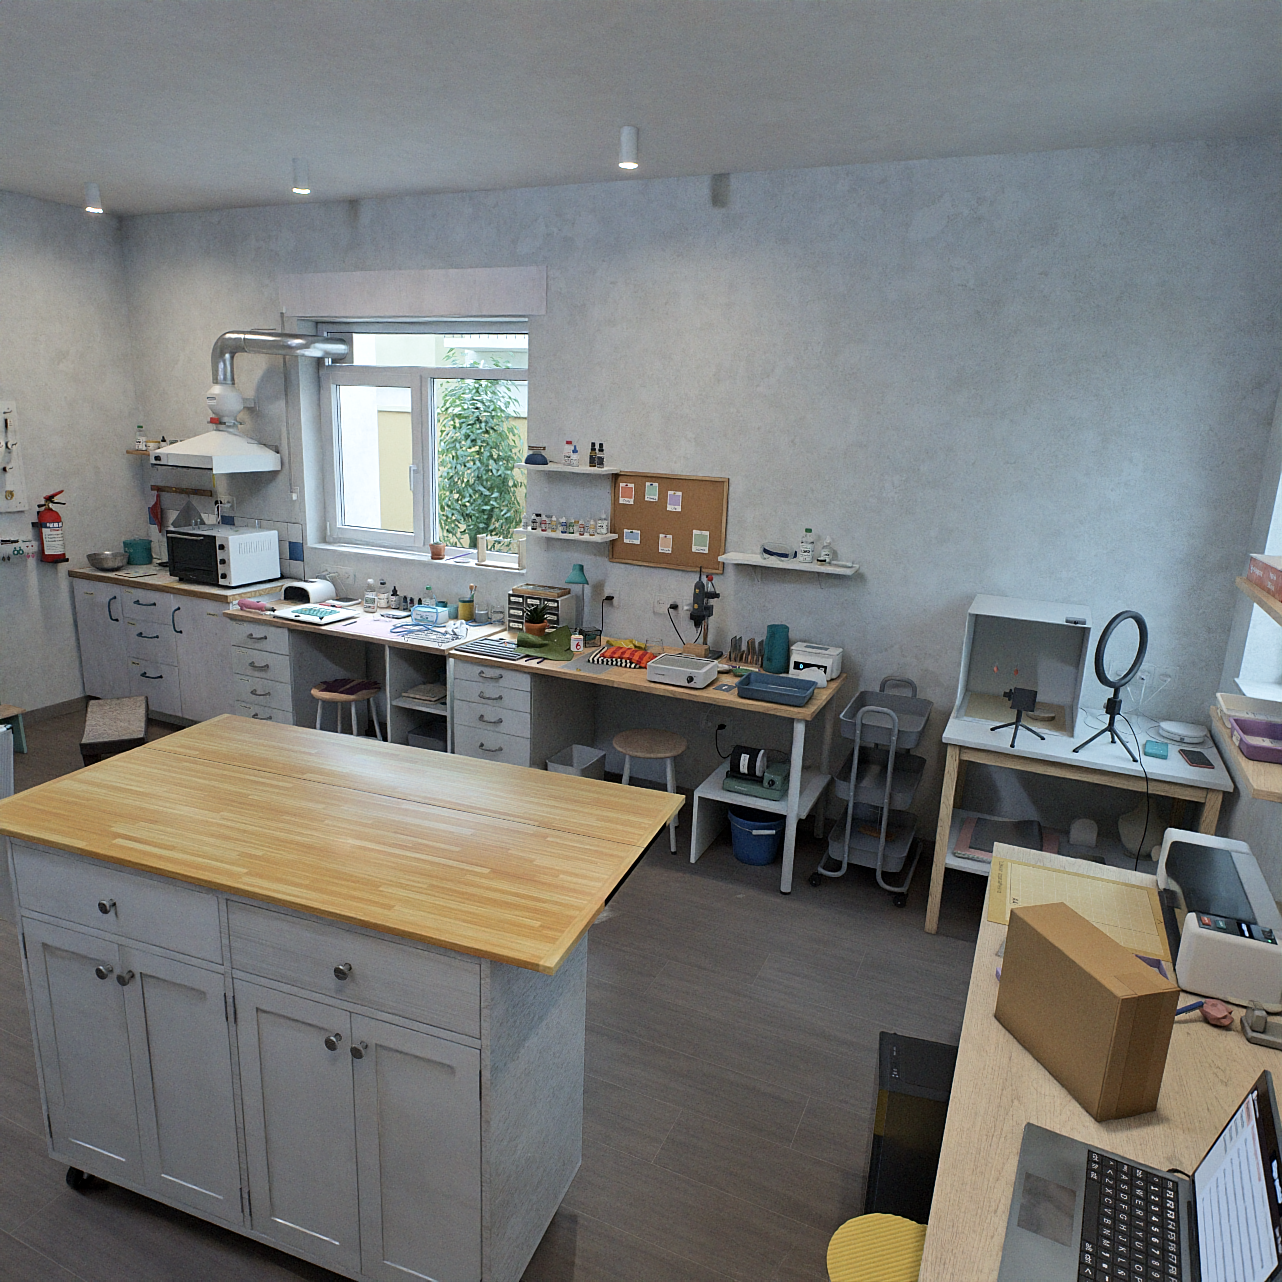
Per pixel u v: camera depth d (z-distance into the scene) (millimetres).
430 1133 1675
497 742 3959
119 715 4537
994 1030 1611
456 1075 1616
